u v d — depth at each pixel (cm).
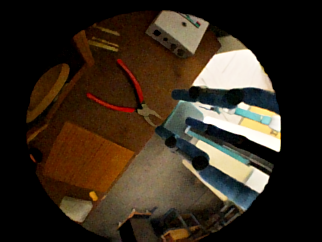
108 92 26.8
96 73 24.3
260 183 81.2
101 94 26.3
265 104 6.3
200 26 23.5
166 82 31.5
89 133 26.9
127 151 32.7
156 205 194.5
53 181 28.5
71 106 24.6
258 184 82.2
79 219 35.7
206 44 31.7
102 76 25.0
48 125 23.8
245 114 67.2
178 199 215.2
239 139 12.2
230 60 143.2
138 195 166.4
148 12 22.6
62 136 24.6
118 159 32.5
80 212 35.8
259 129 162.3
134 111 29.6
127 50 24.9
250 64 163.5
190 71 33.0
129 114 30.7
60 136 24.4
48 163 25.1
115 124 30.2
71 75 19.7
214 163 125.9
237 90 7.7
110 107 27.0
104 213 154.6
